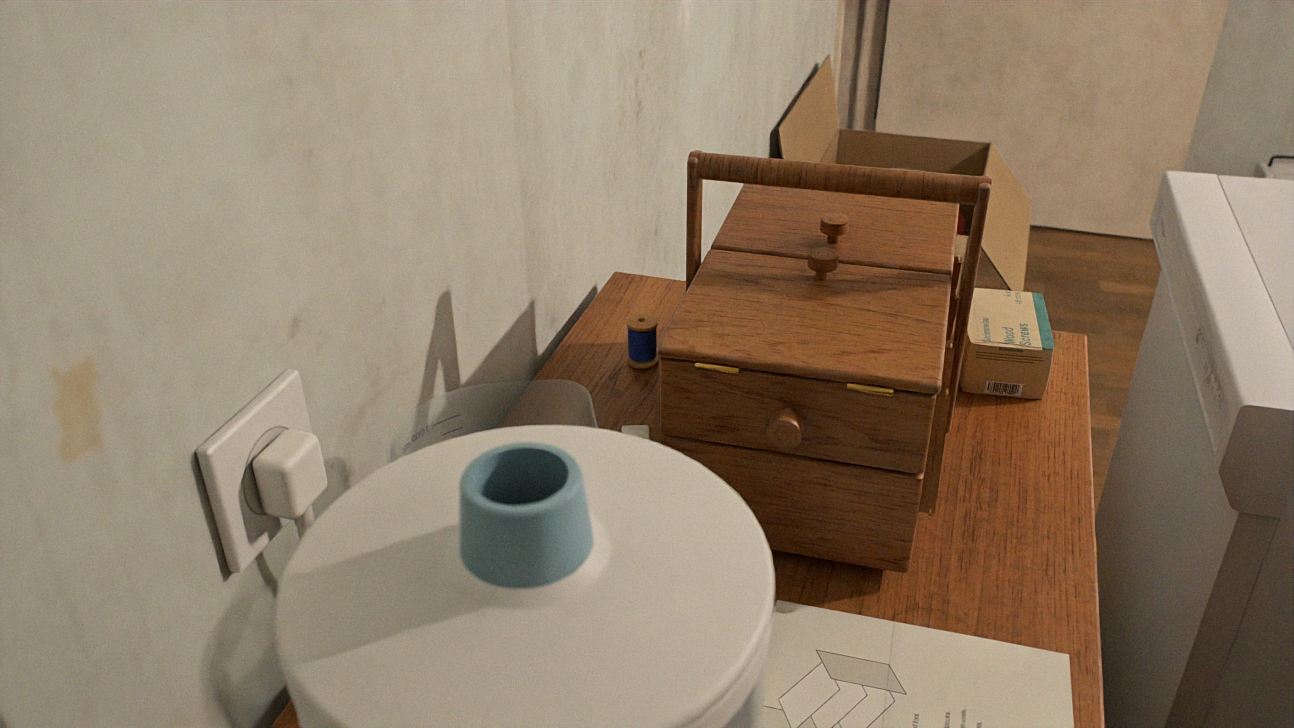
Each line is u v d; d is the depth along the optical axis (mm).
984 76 3278
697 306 725
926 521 783
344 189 656
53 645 491
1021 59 3219
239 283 575
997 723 629
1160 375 1543
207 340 557
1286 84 3278
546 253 985
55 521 480
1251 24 3227
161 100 502
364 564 392
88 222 472
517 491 399
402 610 371
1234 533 1138
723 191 1637
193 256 538
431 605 372
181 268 531
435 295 790
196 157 529
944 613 706
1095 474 2384
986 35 3218
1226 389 1112
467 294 840
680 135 1358
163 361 529
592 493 422
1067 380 939
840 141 2370
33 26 431
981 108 3327
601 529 401
